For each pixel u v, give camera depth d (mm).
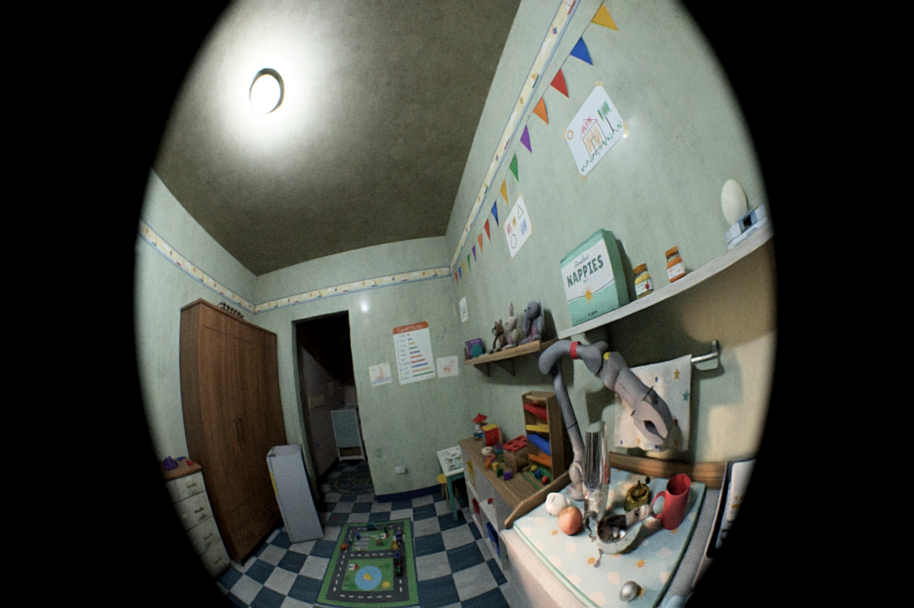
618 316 458
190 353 626
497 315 1731
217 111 385
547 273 1055
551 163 878
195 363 644
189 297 769
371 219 2422
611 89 426
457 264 2738
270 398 1860
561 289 957
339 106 1078
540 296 1139
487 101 1364
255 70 442
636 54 256
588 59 457
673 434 305
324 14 468
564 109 694
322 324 4228
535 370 1242
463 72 1133
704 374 244
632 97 355
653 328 461
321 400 3494
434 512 2016
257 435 1387
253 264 2071
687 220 287
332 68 804
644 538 201
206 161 552
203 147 445
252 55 346
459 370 2896
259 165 1048
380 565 1149
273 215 1616
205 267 1063
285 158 1180
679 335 353
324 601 582
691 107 152
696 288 283
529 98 903
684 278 240
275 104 738
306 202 1739
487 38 900
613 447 616
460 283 2692
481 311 2079
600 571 215
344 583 839
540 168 969
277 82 625
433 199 2427
